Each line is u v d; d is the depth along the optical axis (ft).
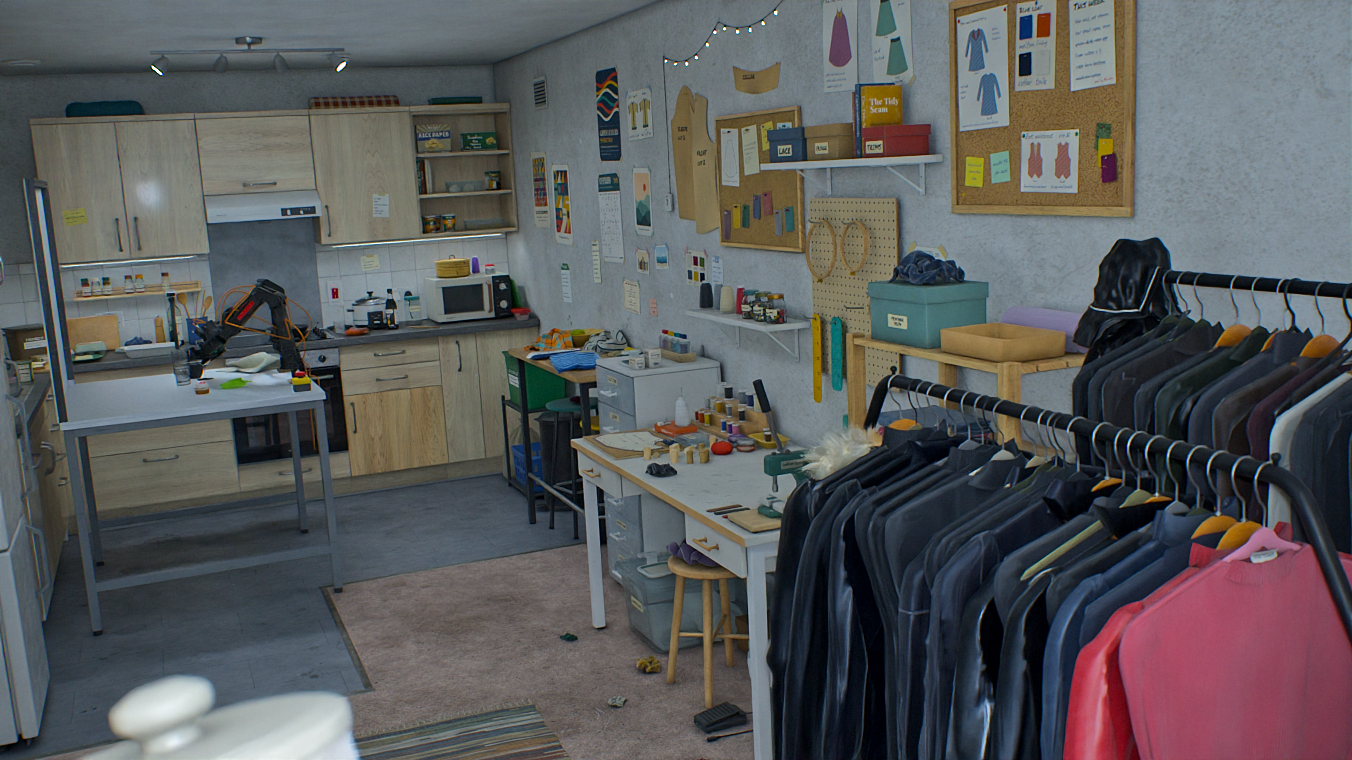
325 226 23.030
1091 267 9.679
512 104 23.905
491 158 25.070
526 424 20.428
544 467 21.443
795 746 7.360
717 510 11.909
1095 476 6.469
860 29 12.313
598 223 20.151
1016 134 10.267
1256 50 8.015
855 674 7.086
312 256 24.036
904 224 12.007
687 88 16.298
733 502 12.193
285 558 17.381
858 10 12.305
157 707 1.365
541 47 21.822
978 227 10.941
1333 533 6.218
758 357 15.307
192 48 19.214
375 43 19.957
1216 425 6.641
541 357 18.870
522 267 24.602
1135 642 5.111
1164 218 8.921
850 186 12.841
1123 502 6.076
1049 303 10.188
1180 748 5.312
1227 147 8.325
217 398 17.180
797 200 13.825
